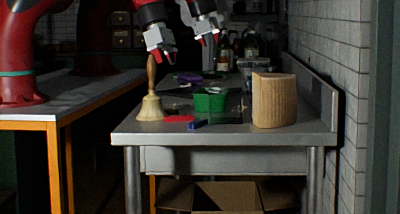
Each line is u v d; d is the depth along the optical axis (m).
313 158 1.275
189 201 2.130
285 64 2.271
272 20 2.498
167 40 1.602
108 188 3.678
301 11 2.007
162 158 1.475
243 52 3.121
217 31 2.151
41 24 4.682
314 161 1.275
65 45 4.515
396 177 1.030
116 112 4.439
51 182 1.437
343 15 1.266
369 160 1.113
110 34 4.380
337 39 1.339
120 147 4.464
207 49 2.526
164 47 1.622
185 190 2.252
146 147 1.473
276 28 3.080
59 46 4.517
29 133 3.154
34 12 1.531
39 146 3.322
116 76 2.221
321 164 1.278
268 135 1.248
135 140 1.265
